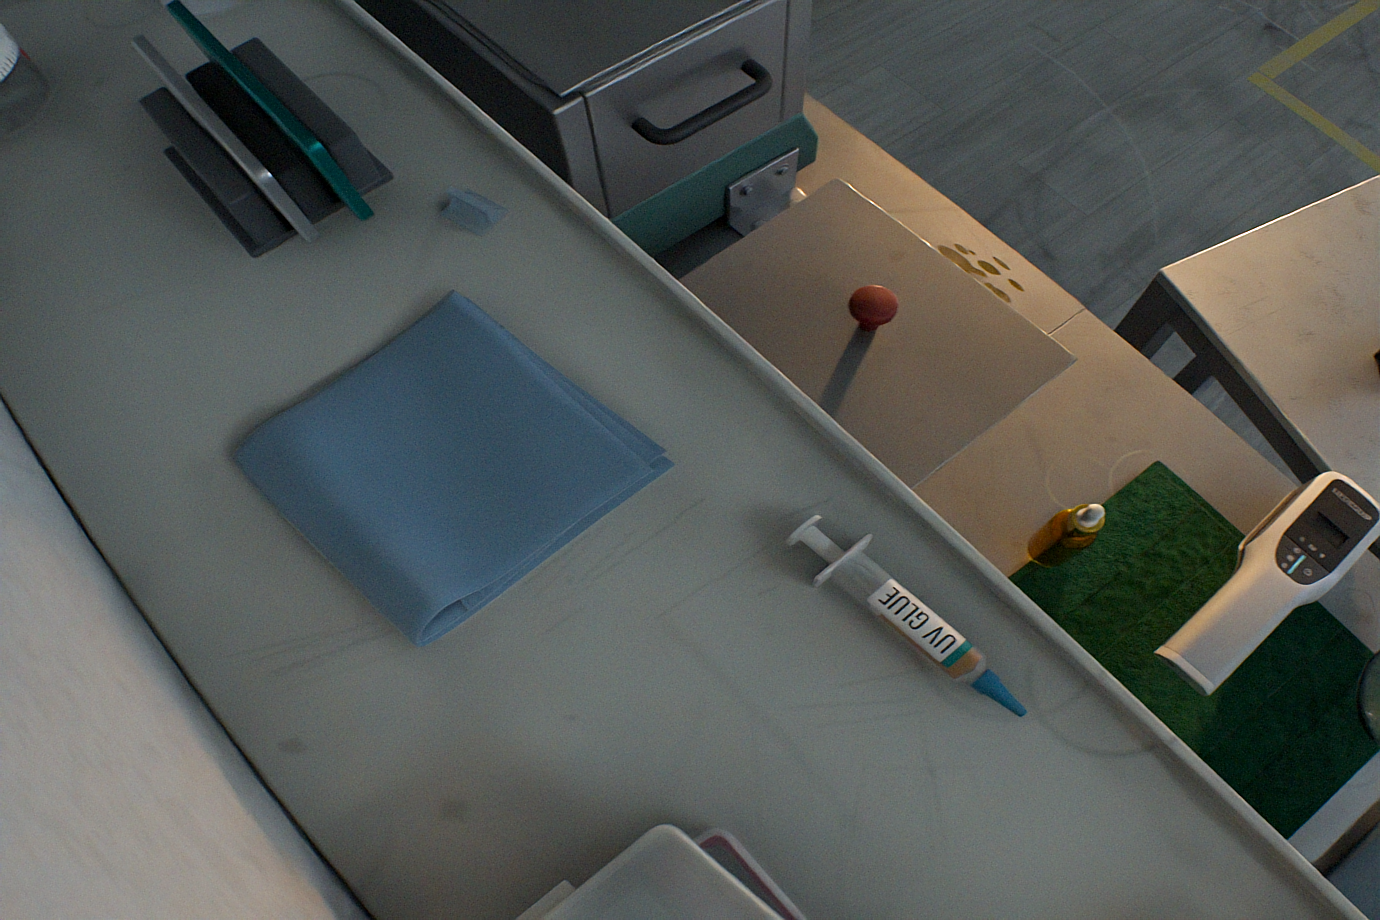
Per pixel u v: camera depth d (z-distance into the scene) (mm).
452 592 398
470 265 480
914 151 1944
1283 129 1956
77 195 508
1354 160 1923
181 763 340
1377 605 724
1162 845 368
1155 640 717
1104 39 2059
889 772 384
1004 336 715
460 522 421
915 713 393
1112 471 775
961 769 383
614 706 398
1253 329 890
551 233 486
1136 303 979
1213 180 1905
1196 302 902
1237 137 1948
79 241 496
